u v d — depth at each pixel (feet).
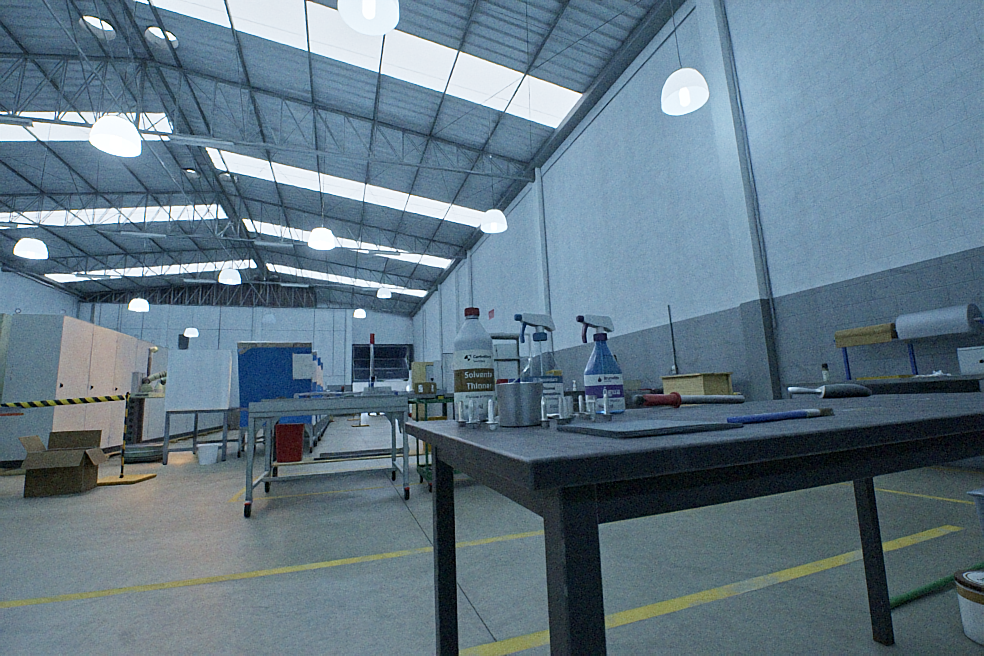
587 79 29.061
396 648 4.553
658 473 1.234
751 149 18.615
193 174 46.457
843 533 7.336
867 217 14.342
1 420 17.934
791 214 16.901
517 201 43.865
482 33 26.399
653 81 24.649
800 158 16.552
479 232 53.532
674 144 23.055
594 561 1.300
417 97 32.435
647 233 25.085
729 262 19.685
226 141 30.853
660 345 23.947
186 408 20.618
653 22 23.594
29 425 18.230
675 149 22.983
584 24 25.119
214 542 8.331
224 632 4.952
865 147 14.388
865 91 14.362
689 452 1.278
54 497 12.967
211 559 7.392
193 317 79.781
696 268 21.552
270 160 42.311
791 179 16.901
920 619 4.515
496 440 1.630
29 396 18.391
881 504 8.895
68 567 7.077
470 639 4.682
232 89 32.984
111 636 4.869
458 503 10.898
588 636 1.256
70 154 38.817
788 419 1.967
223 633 4.929
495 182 43.162
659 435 1.553
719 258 20.220
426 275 74.929
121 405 24.641
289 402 10.986
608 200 28.823
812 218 16.115
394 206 50.587
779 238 17.380
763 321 17.538
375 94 31.918
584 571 1.285
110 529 9.360
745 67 18.876
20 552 7.851
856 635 4.325
